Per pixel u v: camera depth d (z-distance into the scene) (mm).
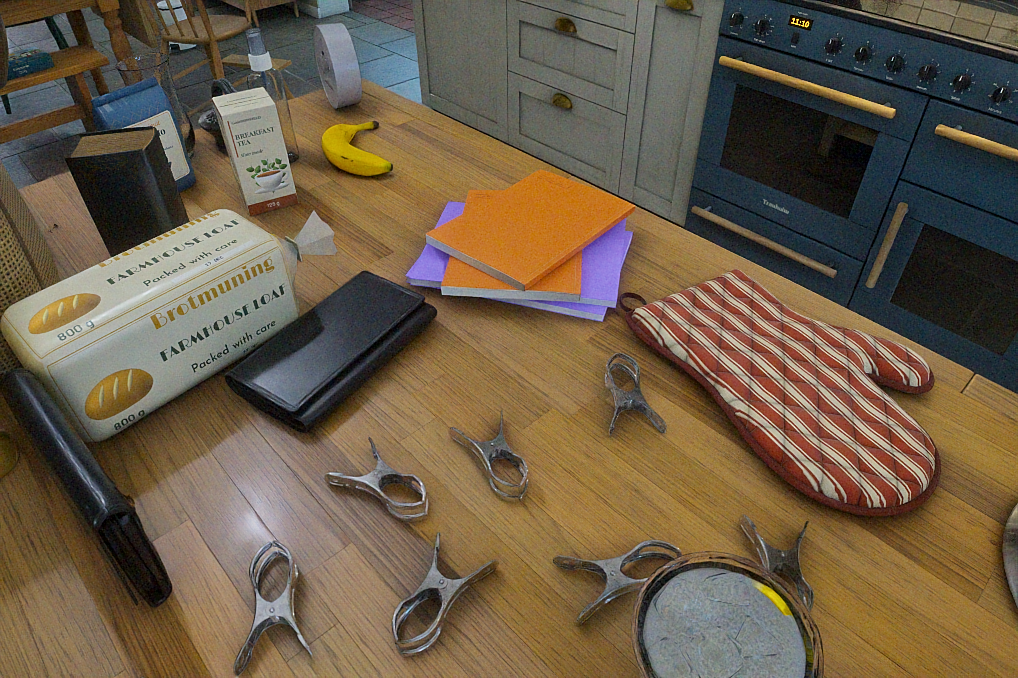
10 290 595
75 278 583
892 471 533
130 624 465
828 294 2000
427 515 531
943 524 524
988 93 1454
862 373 615
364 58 3959
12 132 2729
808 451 548
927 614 468
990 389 636
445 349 682
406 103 1154
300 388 604
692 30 1950
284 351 638
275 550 511
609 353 677
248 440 593
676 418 611
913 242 1736
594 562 487
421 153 1010
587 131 2452
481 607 477
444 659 449
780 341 647
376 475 544
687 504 542
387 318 674
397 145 1031
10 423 607
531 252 735
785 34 1735
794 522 528
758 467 569
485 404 625
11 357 624
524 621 469
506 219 789
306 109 1140
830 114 1744
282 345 645
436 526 527
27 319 541
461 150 1017
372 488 536
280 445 588
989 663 440
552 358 671
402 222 863
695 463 573
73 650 449
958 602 474
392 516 532
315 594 484
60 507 538
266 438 594
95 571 495
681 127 2141
